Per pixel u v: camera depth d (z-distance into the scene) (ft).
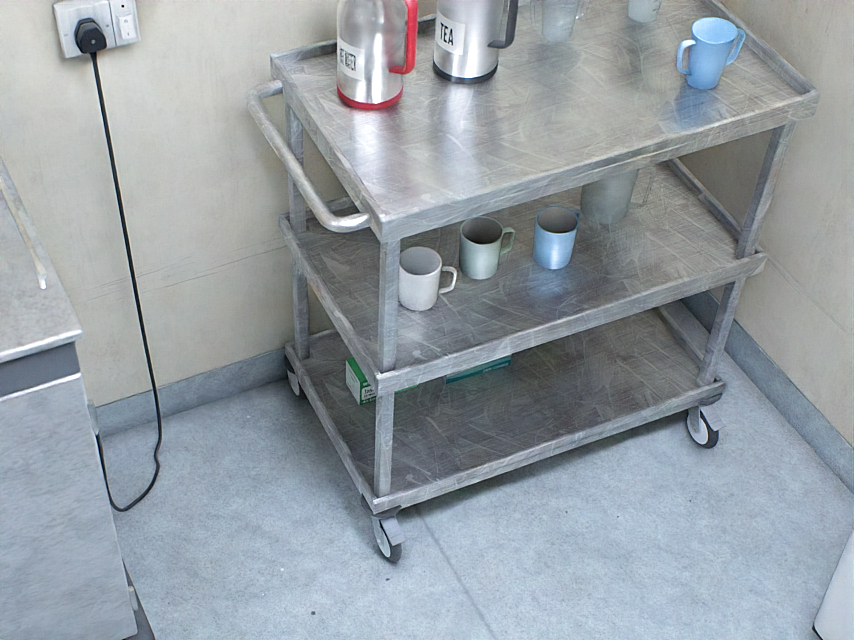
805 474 9.409
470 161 7.102
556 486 9.308
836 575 8.020
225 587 8.729
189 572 8.802
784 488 9.325
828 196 8.559
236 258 8.873
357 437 8.910
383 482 8.427
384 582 8.768
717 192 9.640
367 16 6.969
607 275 8.254
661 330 9.599
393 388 7.681
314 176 8.657
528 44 7.803
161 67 7.584
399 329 7.928
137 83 7.591
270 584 8.748
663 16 7.998
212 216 8.524
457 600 8.685
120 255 8.426
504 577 8.806
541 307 8.064
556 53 7.748
